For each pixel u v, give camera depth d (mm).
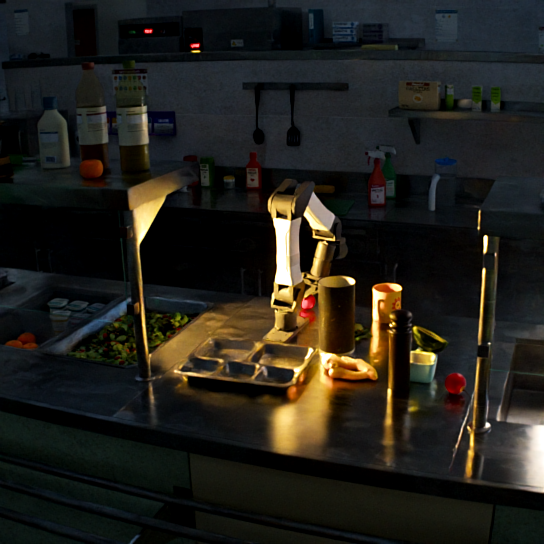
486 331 1633
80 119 2037
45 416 1884
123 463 1853
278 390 1925
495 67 3708
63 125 2106
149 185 1923
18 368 2092
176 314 2503
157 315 2587
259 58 4137
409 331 1877
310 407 1848
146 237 4049
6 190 1971
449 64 3788
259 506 1737
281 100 4169
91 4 10239
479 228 1552
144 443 1787
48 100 2084
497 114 3540
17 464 1878
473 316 3551
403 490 1568
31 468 1862
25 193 1950
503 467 1553
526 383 2226
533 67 3639
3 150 2034
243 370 2032
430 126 3915
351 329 2123
